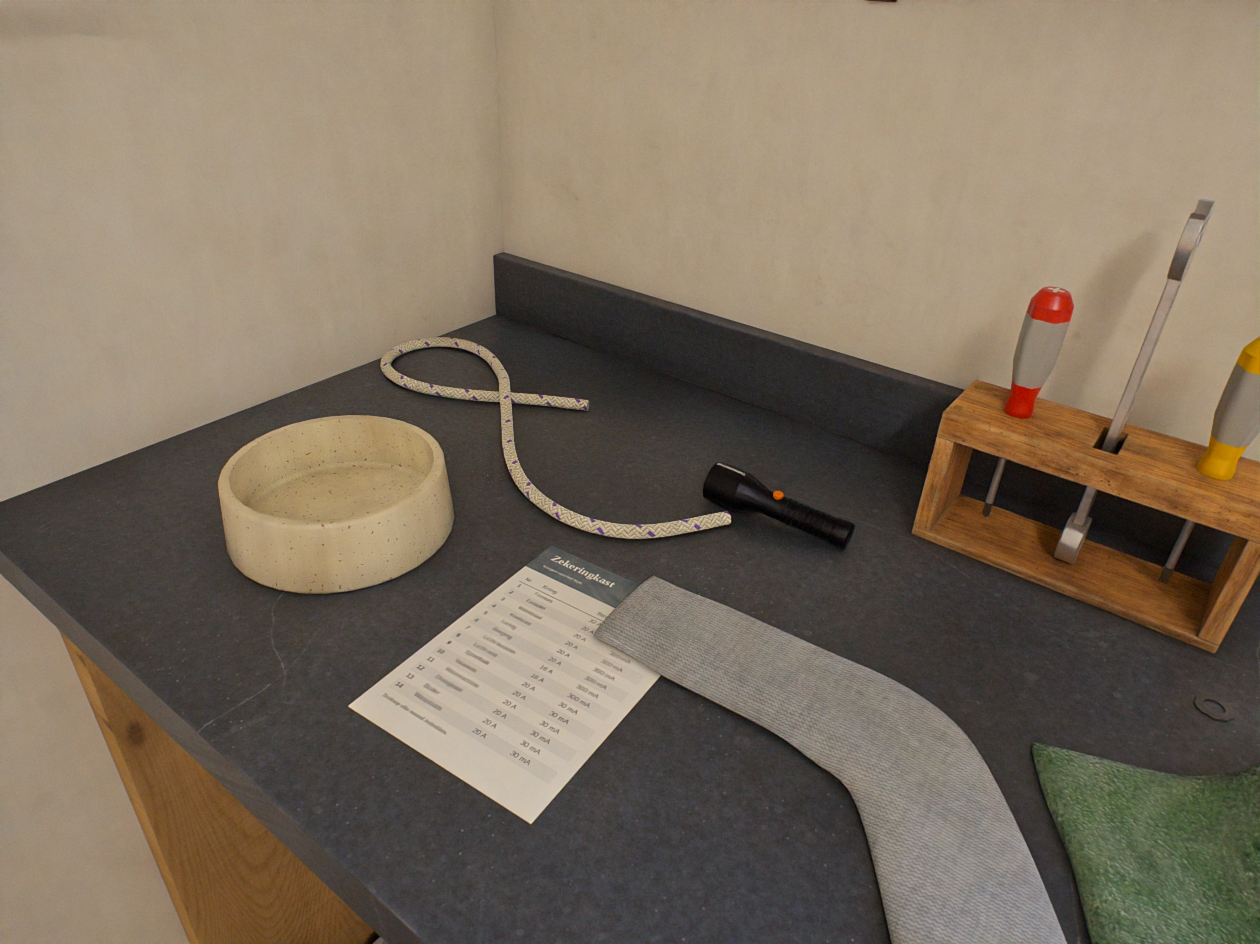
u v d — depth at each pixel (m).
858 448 0.846
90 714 0.845
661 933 0.420
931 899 0.431
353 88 0.838
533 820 0.471
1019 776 0.511
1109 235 0.667
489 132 0.998
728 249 0.882
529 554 0.677
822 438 0.861
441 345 1.011
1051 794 0.493
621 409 0.897
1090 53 0.627
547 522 0.716
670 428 0.866
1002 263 0.723
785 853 0.460
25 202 0.651
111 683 0.804
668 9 0.816
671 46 0.830
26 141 0.638
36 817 0.836
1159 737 0.541
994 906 0.429
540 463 0.797
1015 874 0.446
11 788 0.805
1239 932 0.425
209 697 0.538
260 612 0.607
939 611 0.638
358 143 0.864
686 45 0.820
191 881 0.972
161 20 0.683
